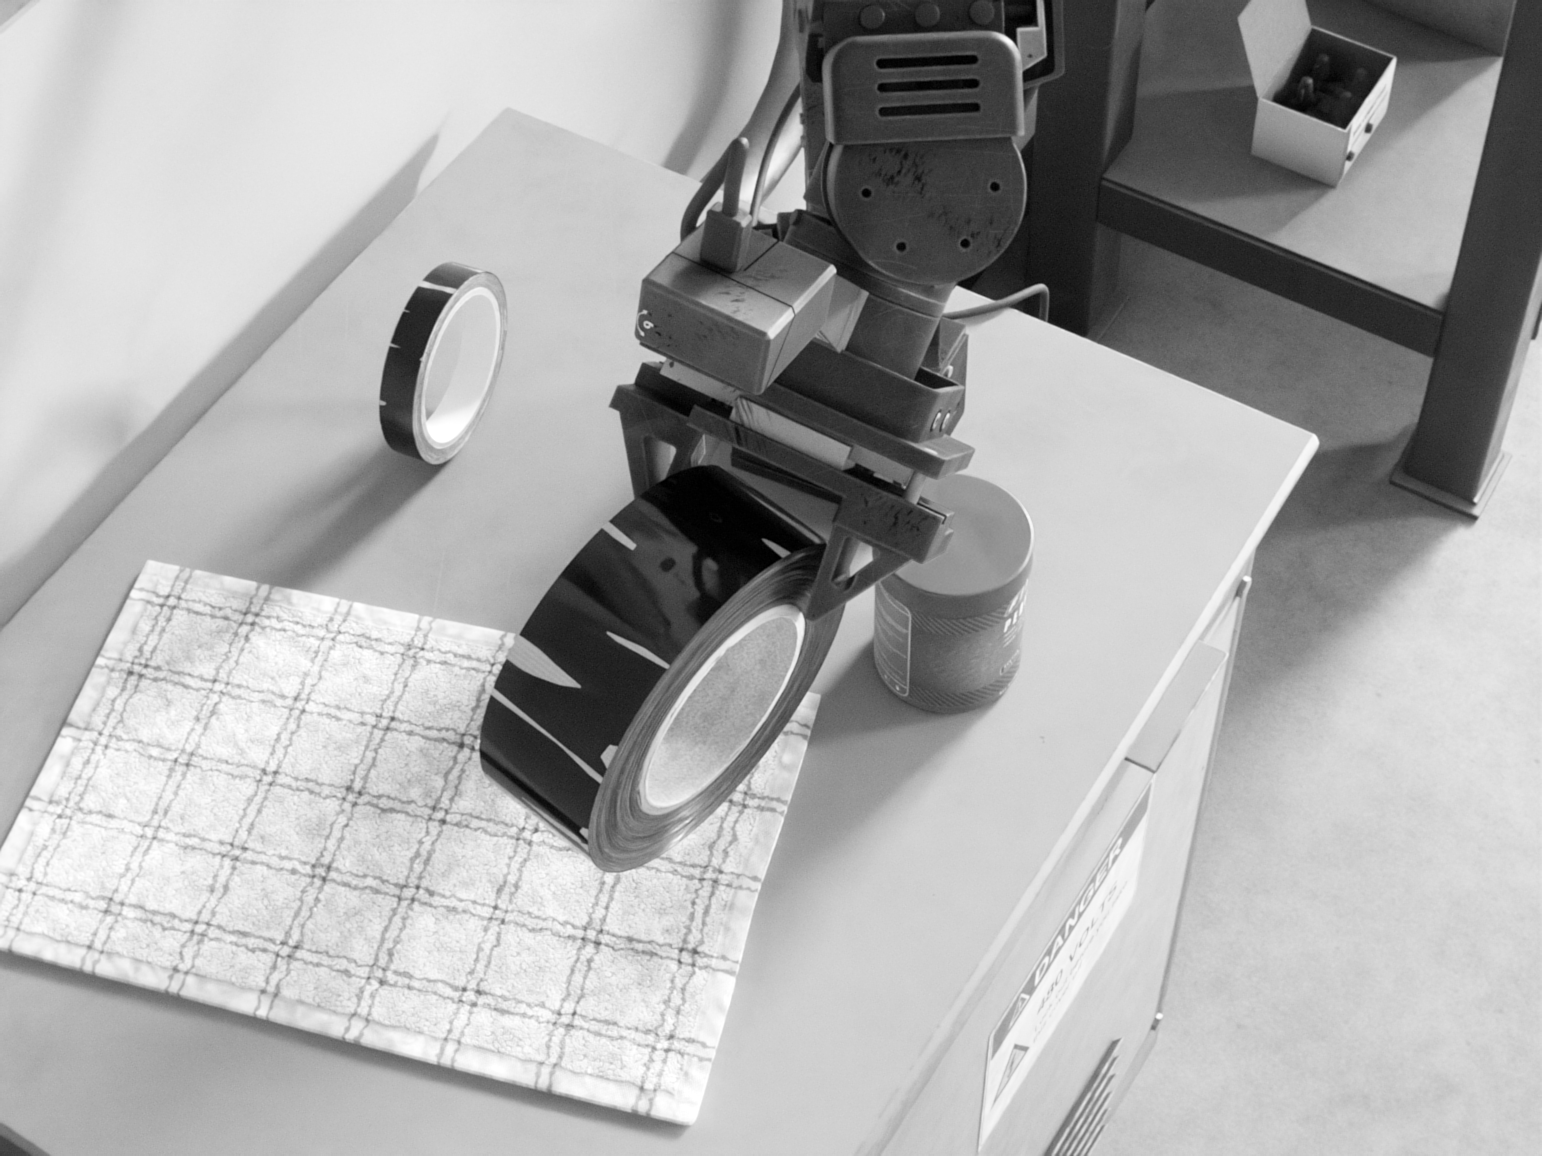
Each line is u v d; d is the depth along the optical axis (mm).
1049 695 1293
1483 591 2312
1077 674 1301
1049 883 1349
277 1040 1182
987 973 1205
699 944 1205
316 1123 1155
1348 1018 2049
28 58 1220
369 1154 1145
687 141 1888
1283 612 2303
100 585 1350
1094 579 1338
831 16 805
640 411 872
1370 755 2206
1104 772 1265
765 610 857
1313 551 2345
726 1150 1144
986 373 1428
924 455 827
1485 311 2192
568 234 1503
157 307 1400
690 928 1211
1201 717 1538
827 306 764
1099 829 1406
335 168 1499
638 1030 1178
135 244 1359
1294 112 2288
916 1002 1188
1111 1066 1753
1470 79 2415
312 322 1464
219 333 1463
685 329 742
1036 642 1314
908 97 760
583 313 1463
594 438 1405
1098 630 1318
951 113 764
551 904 1220
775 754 1271
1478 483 2345
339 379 1437
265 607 1333
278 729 1286
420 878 1230
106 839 1247
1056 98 2294
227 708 1294
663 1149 1144
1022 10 822
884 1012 1185
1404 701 2240
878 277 833
